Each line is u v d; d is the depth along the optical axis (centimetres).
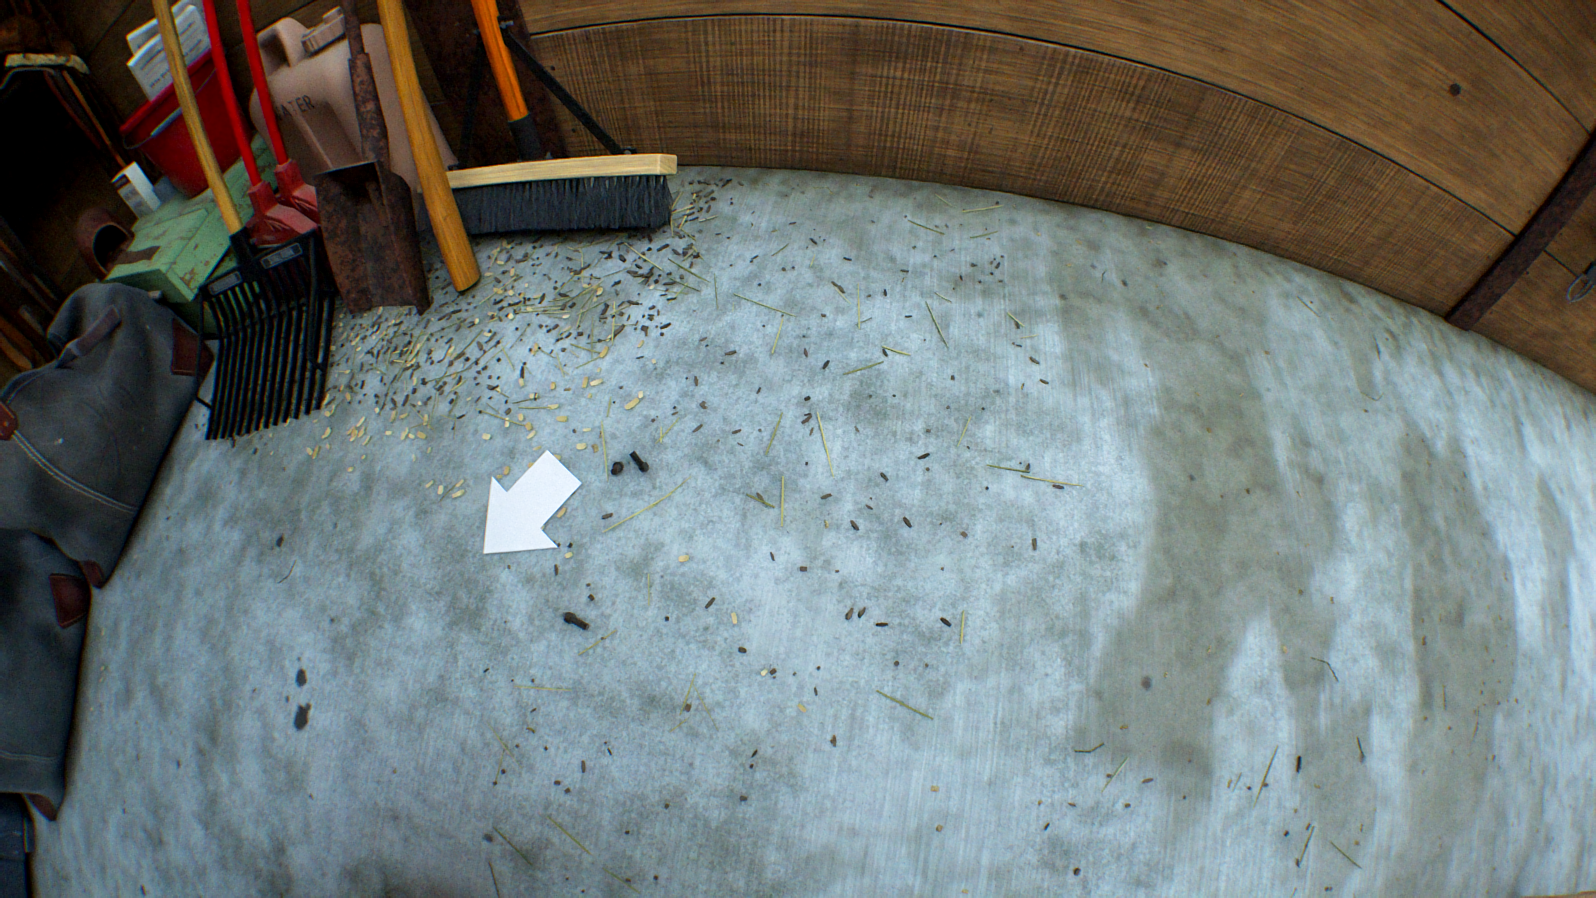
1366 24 42.4
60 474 33.2
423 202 75.6
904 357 69.2
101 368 45.1
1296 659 49.9
